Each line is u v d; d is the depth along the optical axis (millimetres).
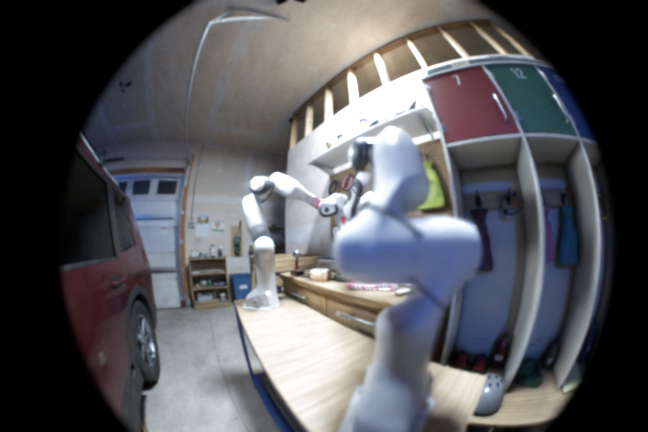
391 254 228
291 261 1345
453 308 569
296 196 945
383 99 1090
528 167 336
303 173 1938
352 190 690
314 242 1782
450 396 235
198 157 2446
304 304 1028
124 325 381
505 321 563
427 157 894
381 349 252
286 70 1344
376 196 280
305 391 319
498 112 345
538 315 403
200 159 2483
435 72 503
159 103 945
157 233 1937
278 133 2780
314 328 677
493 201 630
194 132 2037
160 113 1143
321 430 202
